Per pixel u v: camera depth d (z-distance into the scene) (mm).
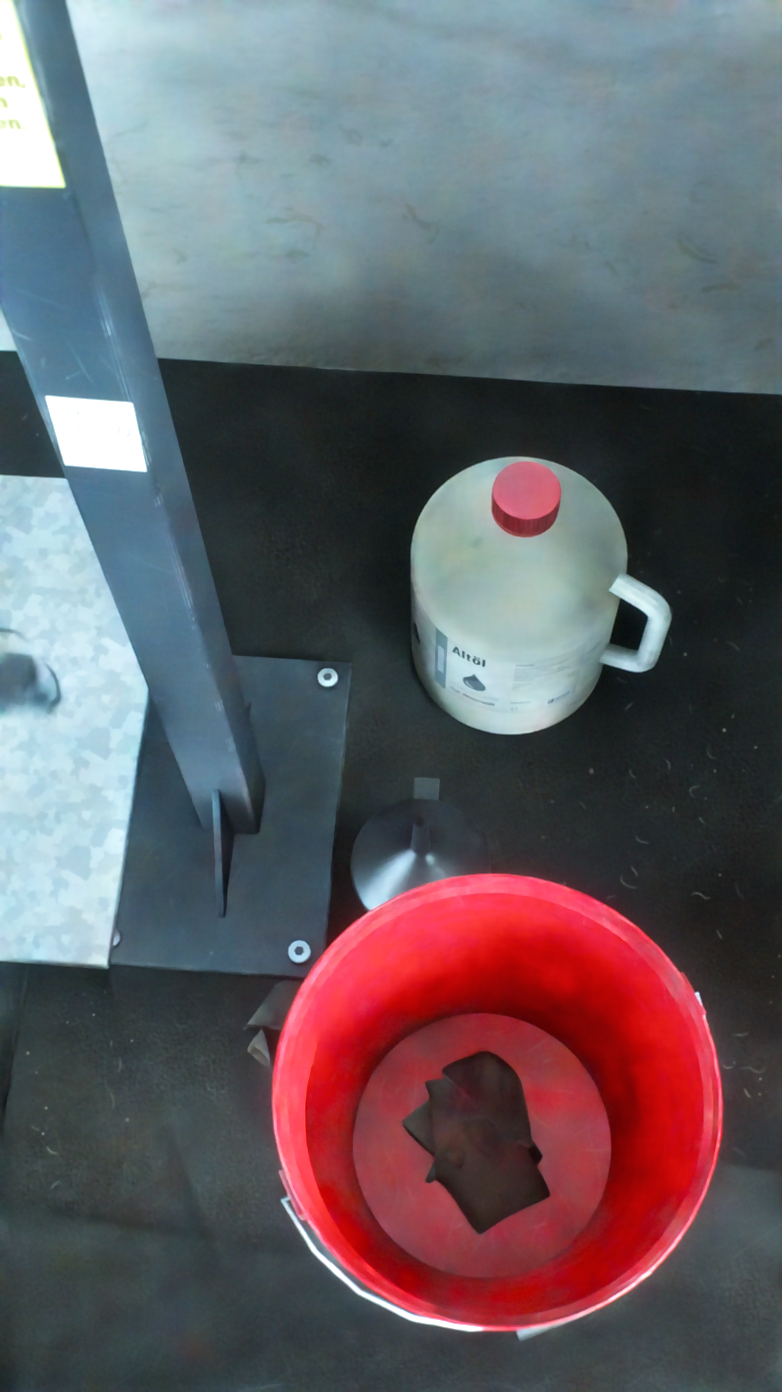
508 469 1142
